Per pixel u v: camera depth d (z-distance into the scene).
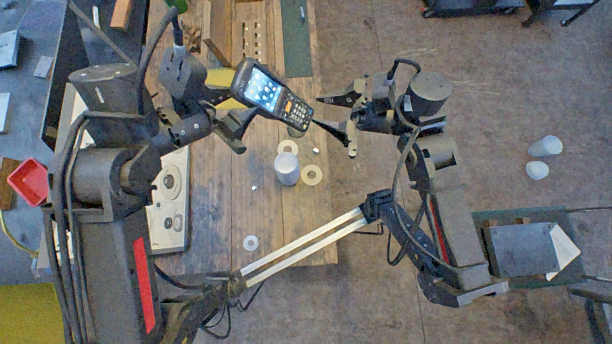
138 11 0.939
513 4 1.812
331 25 1.907
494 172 1.652
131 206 0.245
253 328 1.434
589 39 1.897
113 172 0.212
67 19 0.630
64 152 0.204
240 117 0.341
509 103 1.767
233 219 0.766
